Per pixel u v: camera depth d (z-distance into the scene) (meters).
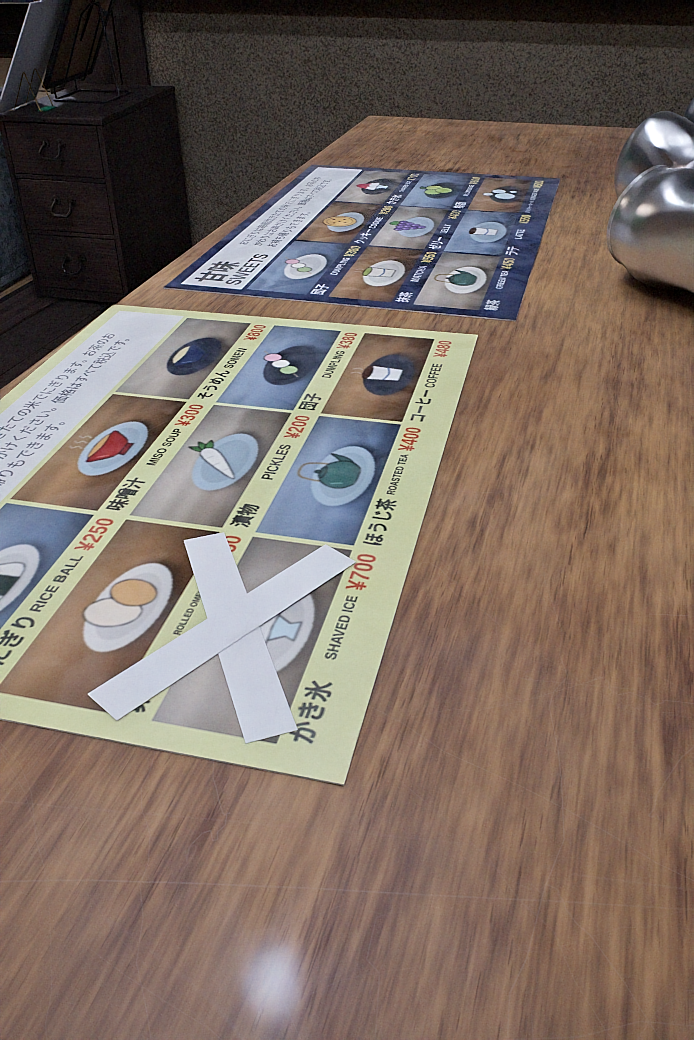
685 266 0.479
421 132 0.866
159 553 0.321
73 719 0.257
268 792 0.236
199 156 2.386
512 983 0.194
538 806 0.231
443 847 0.222
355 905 0.209
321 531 0.330
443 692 0.264
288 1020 0.188
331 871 0.217
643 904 0.208
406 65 2.085
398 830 0.226
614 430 0.389
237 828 0.227
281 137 2.281
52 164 2.057
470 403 0.411
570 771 0.240
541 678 0.268
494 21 1.974
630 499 0.345
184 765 0.244
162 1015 0.190
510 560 0.315
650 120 0.597
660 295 0.515
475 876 0.215
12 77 1.963
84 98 2.162
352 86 2.153
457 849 0.221
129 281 2.192
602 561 0.314
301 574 0.309
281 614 0.293
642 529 0.329
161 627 0.288
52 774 0.242
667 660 0.274
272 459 0.372
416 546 0.323
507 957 0.199
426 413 0.403
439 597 0.300
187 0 2.174
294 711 0.258
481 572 0.310
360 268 0.557
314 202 0.676
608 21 1.901
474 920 0.206
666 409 0.404
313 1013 0.189
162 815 0.231
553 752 0.245
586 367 0.440
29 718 0.257
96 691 0.265
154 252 2.299
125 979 0.196
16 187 2.113
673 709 0.257
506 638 0.283
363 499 0.347
